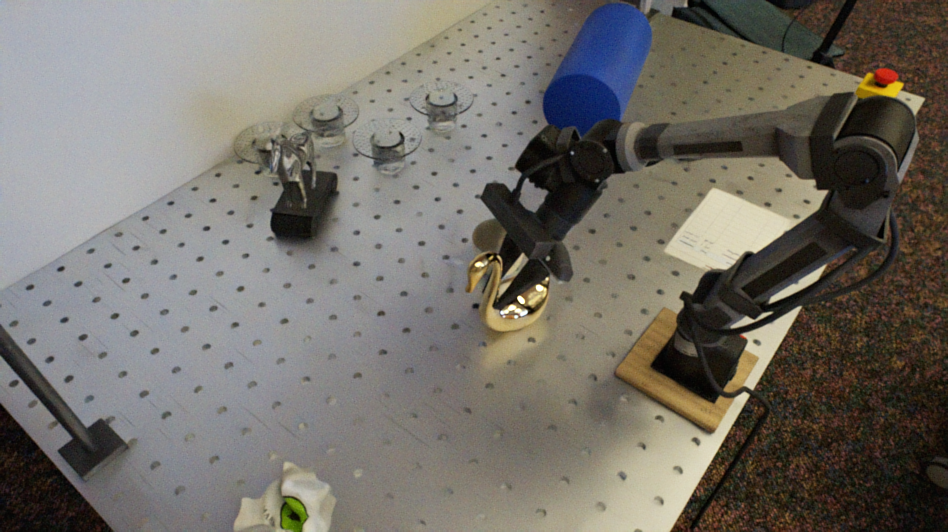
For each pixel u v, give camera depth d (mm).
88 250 1086
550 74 1456
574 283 1036
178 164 1169
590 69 1182
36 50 903
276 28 1199
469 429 862
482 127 1320
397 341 958
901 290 2076
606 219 1136
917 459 1688
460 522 779
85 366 928
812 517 1585
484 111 1358
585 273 1050
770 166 1236
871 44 3124
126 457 835
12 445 1711
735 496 1619
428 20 1526
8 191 961
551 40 1559
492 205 839
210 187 1193
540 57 1506
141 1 984
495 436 868
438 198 1178
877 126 569
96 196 1073
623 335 966
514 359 937
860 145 563
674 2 3044
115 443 835
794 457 1690
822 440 1723
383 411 880
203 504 793
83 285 1032
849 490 1631
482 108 1366
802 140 591
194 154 1186
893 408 1788
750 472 1662
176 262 1066
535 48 1533
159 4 1008
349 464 828
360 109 1363
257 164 1238
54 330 972
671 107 1369
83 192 1053
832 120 589
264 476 817
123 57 1002
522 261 1068
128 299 1012
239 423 867
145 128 1086
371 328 975
